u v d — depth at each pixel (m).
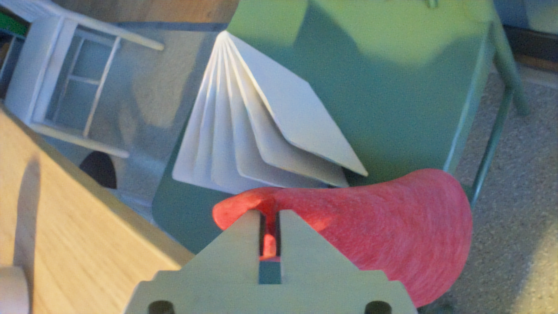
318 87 0.516
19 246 0.331
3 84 2.734
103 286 0.227
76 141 1.398
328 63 0.514
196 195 0.613
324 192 0.213
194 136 0.423
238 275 0.116
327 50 0.519
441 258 0.294
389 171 0.436
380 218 0.229
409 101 0.436
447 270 0.316
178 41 1.530
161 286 0.097
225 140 0.397
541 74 0.722
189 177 0.431
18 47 2.740
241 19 0.634
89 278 0.238
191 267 0.127
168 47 1.565
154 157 1.465
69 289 0.254
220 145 0.391
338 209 0.210
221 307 0.090
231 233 0.158
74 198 0.269
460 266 0.352
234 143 0.407
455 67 0.408
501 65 0.500
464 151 0.812
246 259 0.134
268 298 0.093
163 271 0.117
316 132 0.406
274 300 0.093
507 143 0.754
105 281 0.226
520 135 0.738
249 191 0.192
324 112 0.487
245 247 0.144
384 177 0.438
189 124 0.415
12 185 0.372
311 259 0.134
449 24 0.419
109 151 1.509
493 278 0.718
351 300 0.092
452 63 0.411
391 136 0.442
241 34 0.626
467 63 0.399
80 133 1.787
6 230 0.364
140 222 0.236
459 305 0.750
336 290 0.096
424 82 0.428
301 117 0.401
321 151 0.377
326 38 0.523
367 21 0.489
